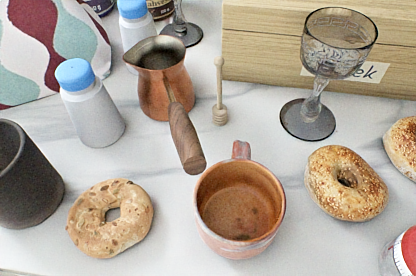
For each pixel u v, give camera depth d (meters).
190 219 0.344
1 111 0.438
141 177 0.375
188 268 0.313
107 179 0.373
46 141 0.407
